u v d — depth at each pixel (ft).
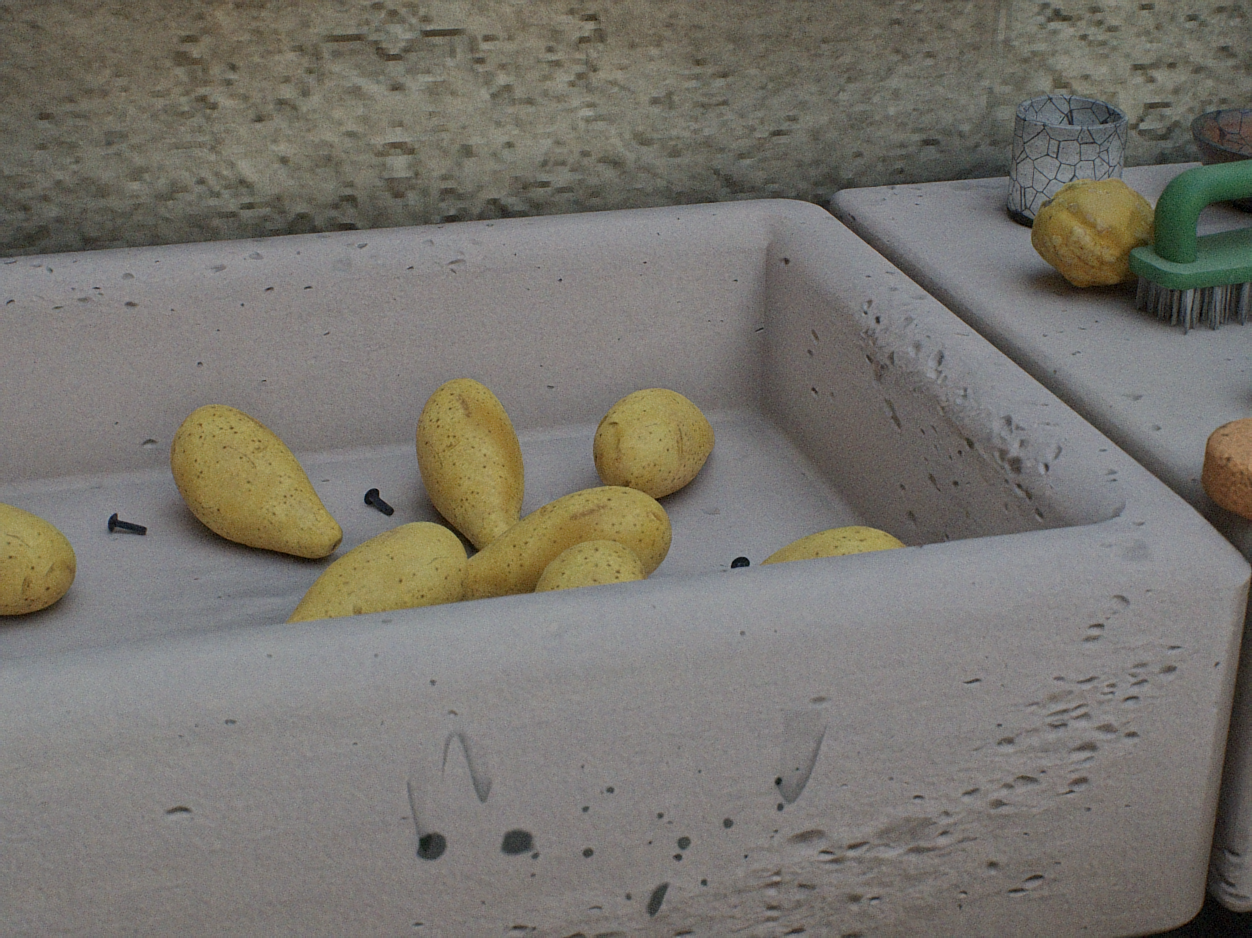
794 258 4.481
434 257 4.415
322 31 4.344
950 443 3.812
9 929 2.864
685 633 3.013
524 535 3.816
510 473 4.103
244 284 4.307
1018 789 3.253
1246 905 3.485
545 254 4.471
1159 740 3.293
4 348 4.211
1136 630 3.198
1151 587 3.191
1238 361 3.877
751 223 4.598
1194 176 3.959
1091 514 3.392
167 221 4.409
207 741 2.837
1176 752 3.312
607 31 4.511
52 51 4.213
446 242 4.433
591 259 4.489
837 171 4.792
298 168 4.443
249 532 4.044
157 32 4.254
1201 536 3.257
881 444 4.108
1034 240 4.133
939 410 3.841
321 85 4.388
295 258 4.350
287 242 4.387
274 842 2.926
